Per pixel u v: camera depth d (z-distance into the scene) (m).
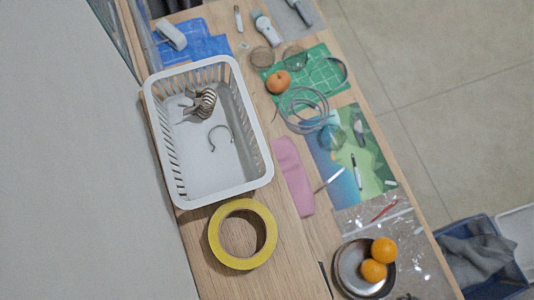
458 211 2.091
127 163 0.416
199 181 0.637
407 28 2.477
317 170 1.315
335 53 1.465
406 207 1.273
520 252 2.017
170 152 0.600
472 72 2.374
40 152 0.210
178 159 0.639
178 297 0.438
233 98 0.673
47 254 0.180
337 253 1.190
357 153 1.332
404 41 2.445
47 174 0.209
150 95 0.598
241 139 0.661
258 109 1.388
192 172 0.642
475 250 1.865
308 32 1.495
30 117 0.212
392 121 2.264
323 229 1.250
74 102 0.302
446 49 2.427
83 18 0.443
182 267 0.533
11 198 0.165
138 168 0.467
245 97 0.597
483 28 2.480
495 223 2.067
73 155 0.259
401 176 1.309
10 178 0.170
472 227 1.989
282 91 1.364
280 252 0.603
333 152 1.333
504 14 2.517
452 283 1.196
